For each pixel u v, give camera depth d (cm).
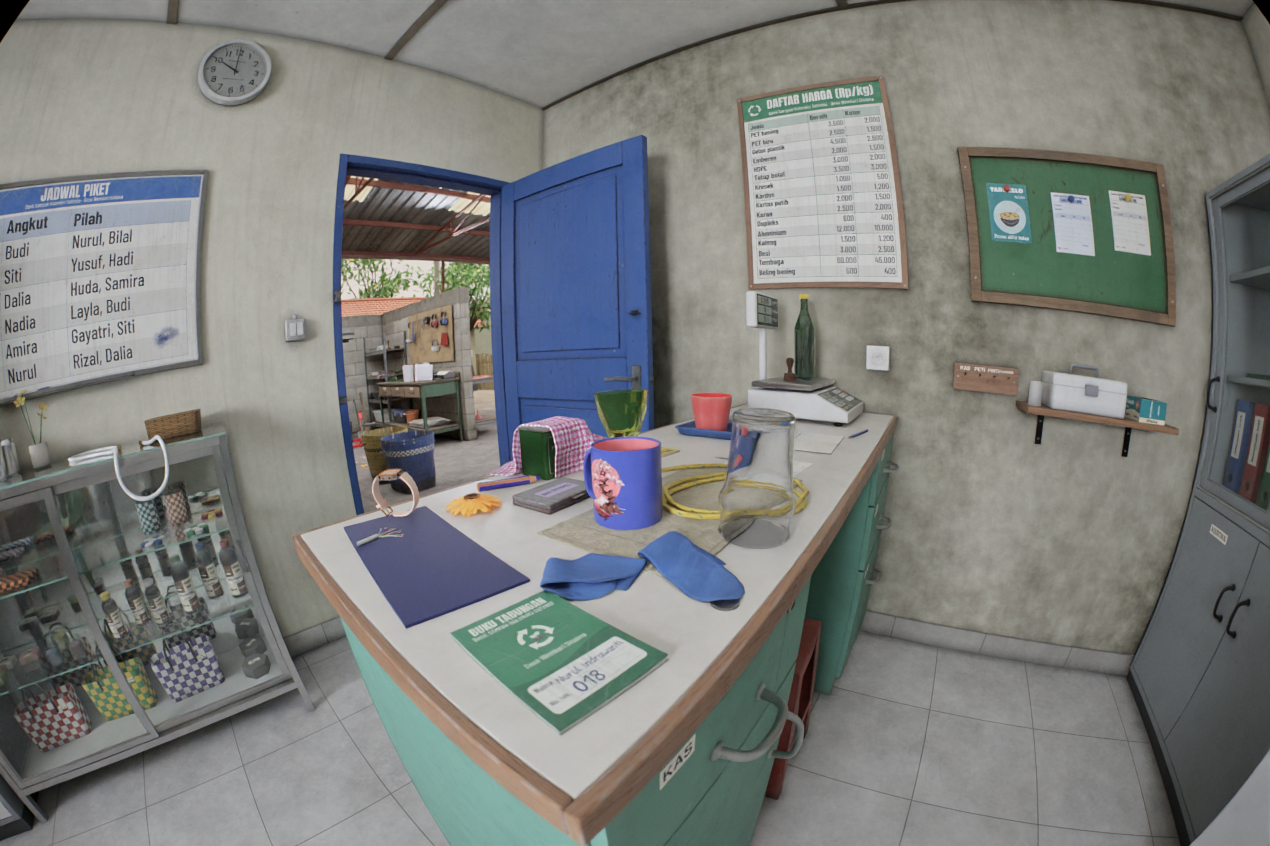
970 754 90.7
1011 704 103.9
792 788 95.6
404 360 655.3
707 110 156.4
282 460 135.6
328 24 93.7
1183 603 68.3
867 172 127.6
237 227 104.7
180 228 86.0
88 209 55.0
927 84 103.5
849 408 124.5
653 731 24.4
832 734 113.1
